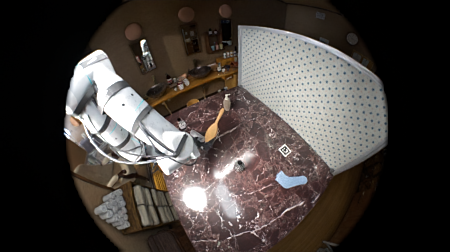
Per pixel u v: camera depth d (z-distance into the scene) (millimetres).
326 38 1408
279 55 643
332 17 931
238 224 486
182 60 1698
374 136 246
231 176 677
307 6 1201
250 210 534
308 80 551
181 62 1715
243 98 1153
